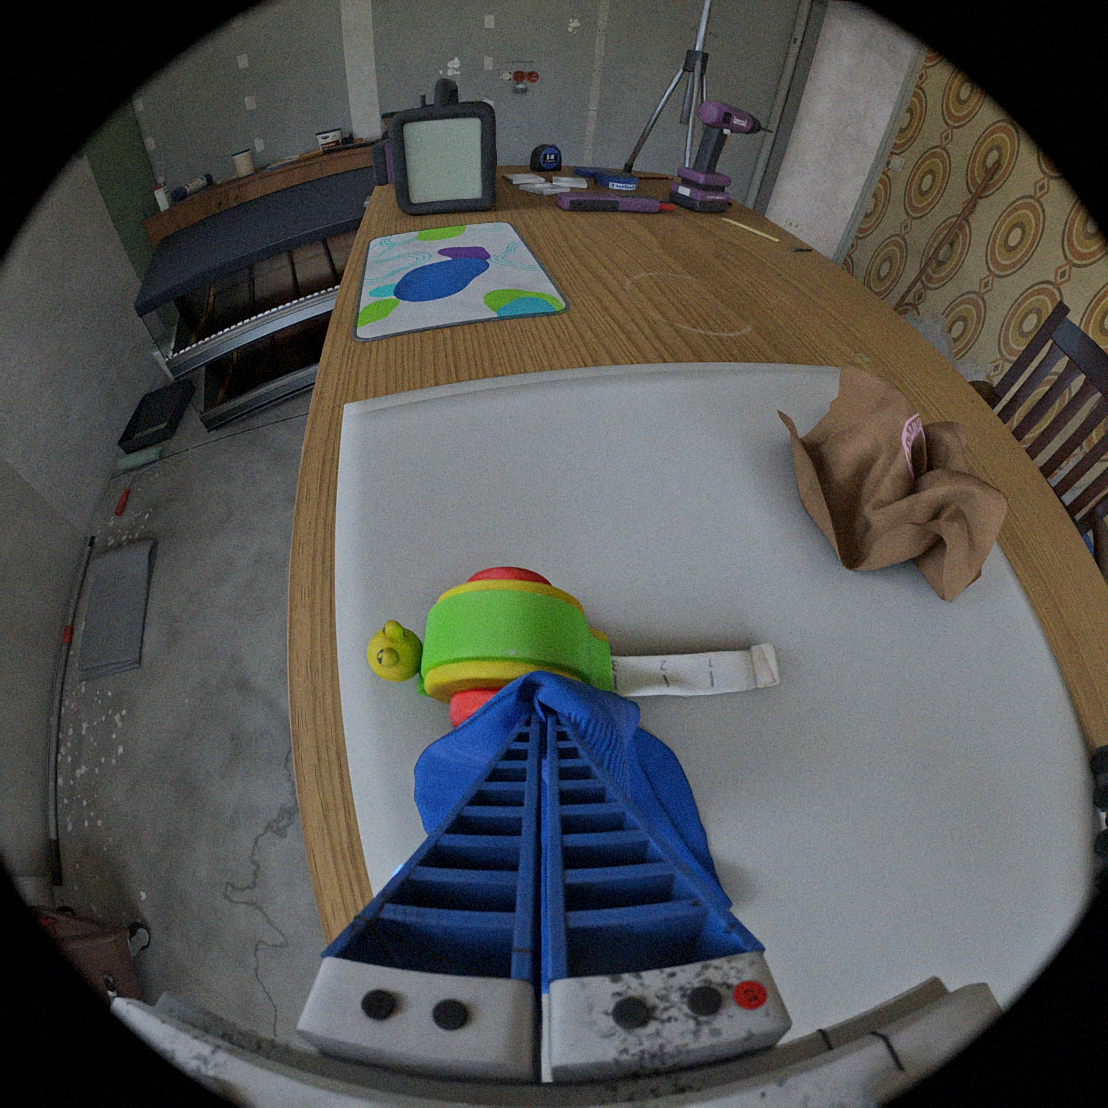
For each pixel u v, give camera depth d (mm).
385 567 219
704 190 611
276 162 1300
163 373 1499
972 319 1149
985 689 201
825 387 345
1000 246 867
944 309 1267
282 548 1064
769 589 229
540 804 93
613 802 82
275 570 1029
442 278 393
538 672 123
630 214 576
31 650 673
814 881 149
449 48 1122
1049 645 220
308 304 1108
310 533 227
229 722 815
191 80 739
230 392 1247
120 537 1029
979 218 891
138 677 822
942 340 1342
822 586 232
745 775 177
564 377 310
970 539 203
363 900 138
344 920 132
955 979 105
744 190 2124
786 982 123
